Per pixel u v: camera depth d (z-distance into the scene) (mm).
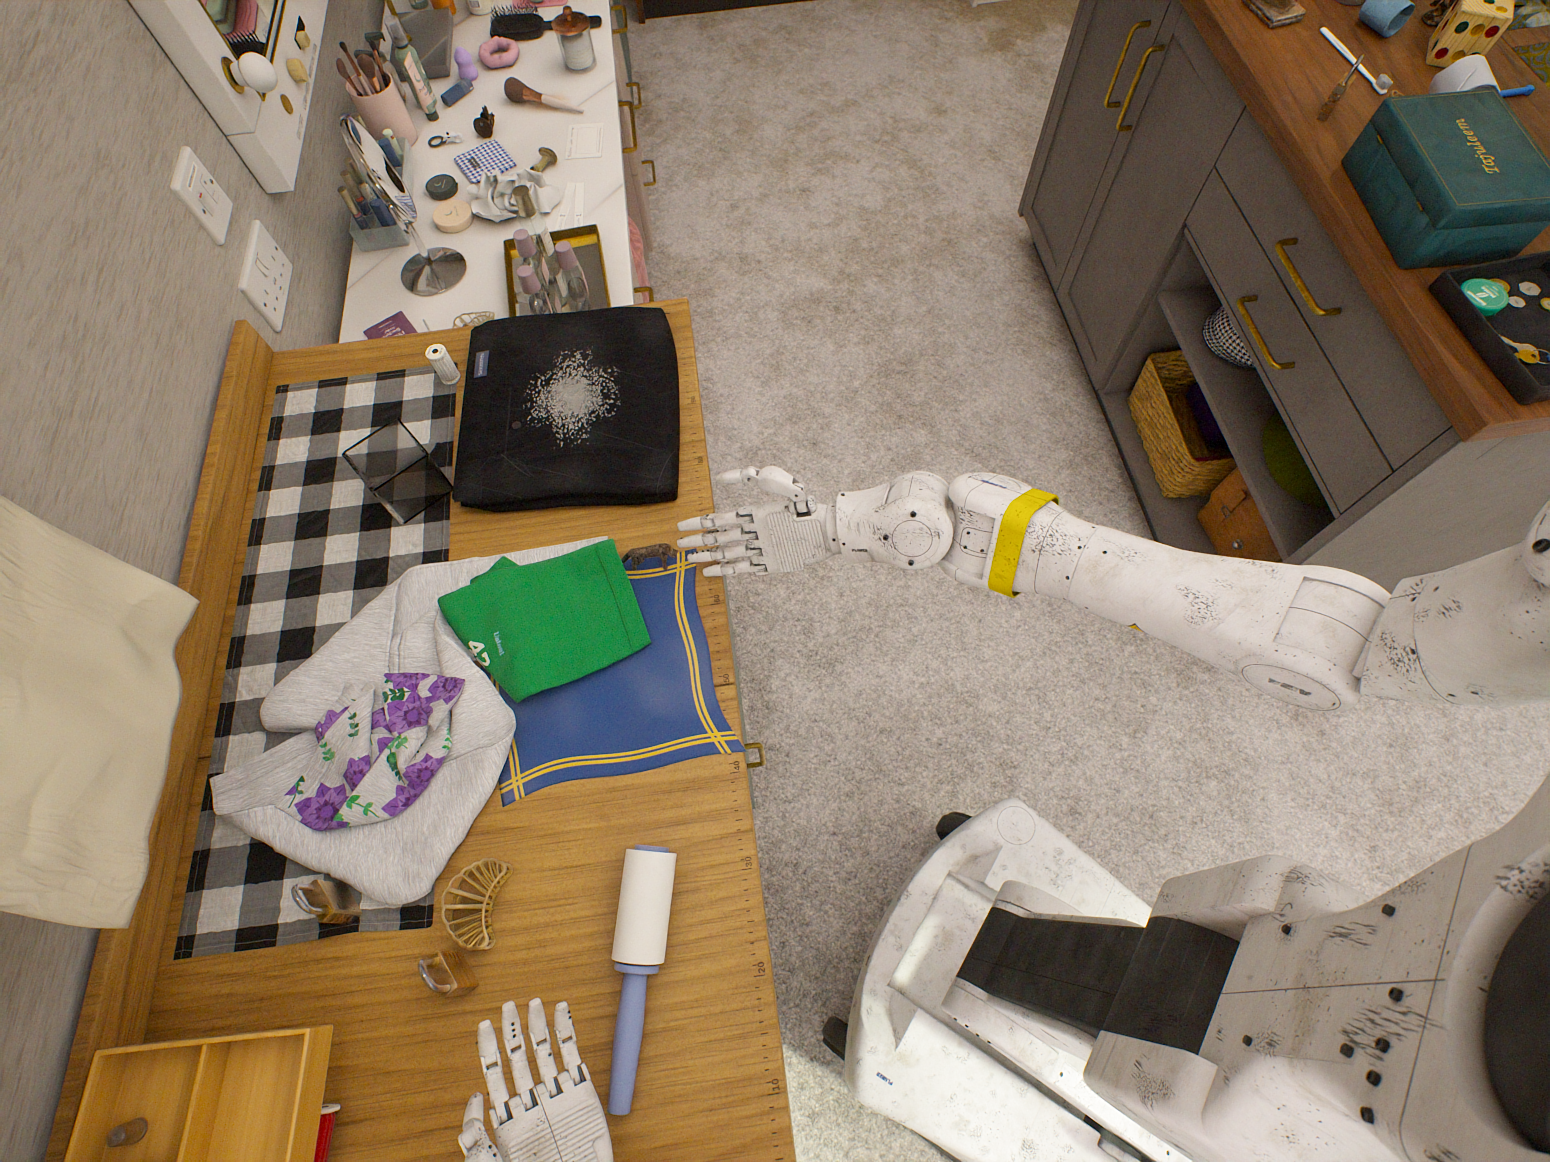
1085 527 689
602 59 1566
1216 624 600
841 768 1696
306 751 810
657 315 1030
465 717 802
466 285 1302
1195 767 1672
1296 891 486
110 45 892
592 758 806
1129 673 1769
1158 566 639
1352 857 1583
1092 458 2024
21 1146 623
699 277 2345
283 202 1207
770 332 2241
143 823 583
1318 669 550
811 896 1585
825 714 1750
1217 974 580
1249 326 1317
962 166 2530
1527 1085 264
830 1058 1459
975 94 2691
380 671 834
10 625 497
